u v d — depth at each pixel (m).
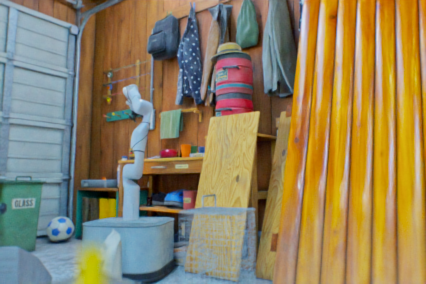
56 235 3.016
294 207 1.760
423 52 1.703
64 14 3.741
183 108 3.118
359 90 1.807
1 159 3.087
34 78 3.406
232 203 2.090
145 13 3.546
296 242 1.694
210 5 3.023
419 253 1.389
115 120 3.653
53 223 3.043
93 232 1.923
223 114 2.406
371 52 1.861
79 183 3.732
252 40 2.675
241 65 2.430
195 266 2.080
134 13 3.649
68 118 3.622
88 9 3.984
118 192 2.998
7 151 3.132
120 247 1.556
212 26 2.848
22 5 3.392
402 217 1.473
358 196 1.602
